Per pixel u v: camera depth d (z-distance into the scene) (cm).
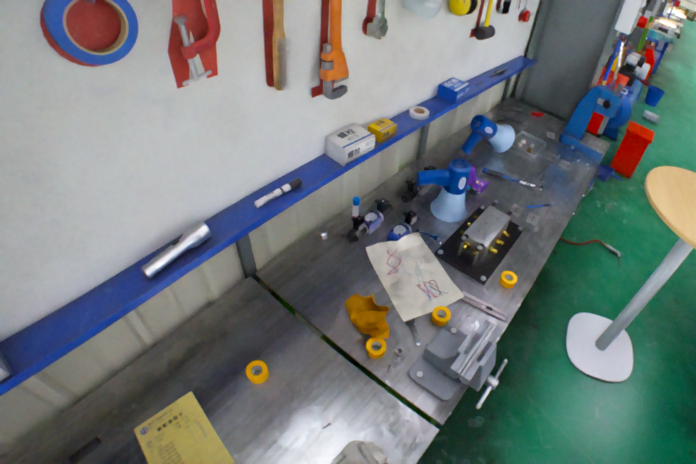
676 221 127.1
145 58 55.5
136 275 68.8
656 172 152.1
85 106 50.5
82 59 44.0
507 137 178.4
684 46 1089.3
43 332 55.8
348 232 126.4
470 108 205.8
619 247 273.8
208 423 75.7
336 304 107.7
